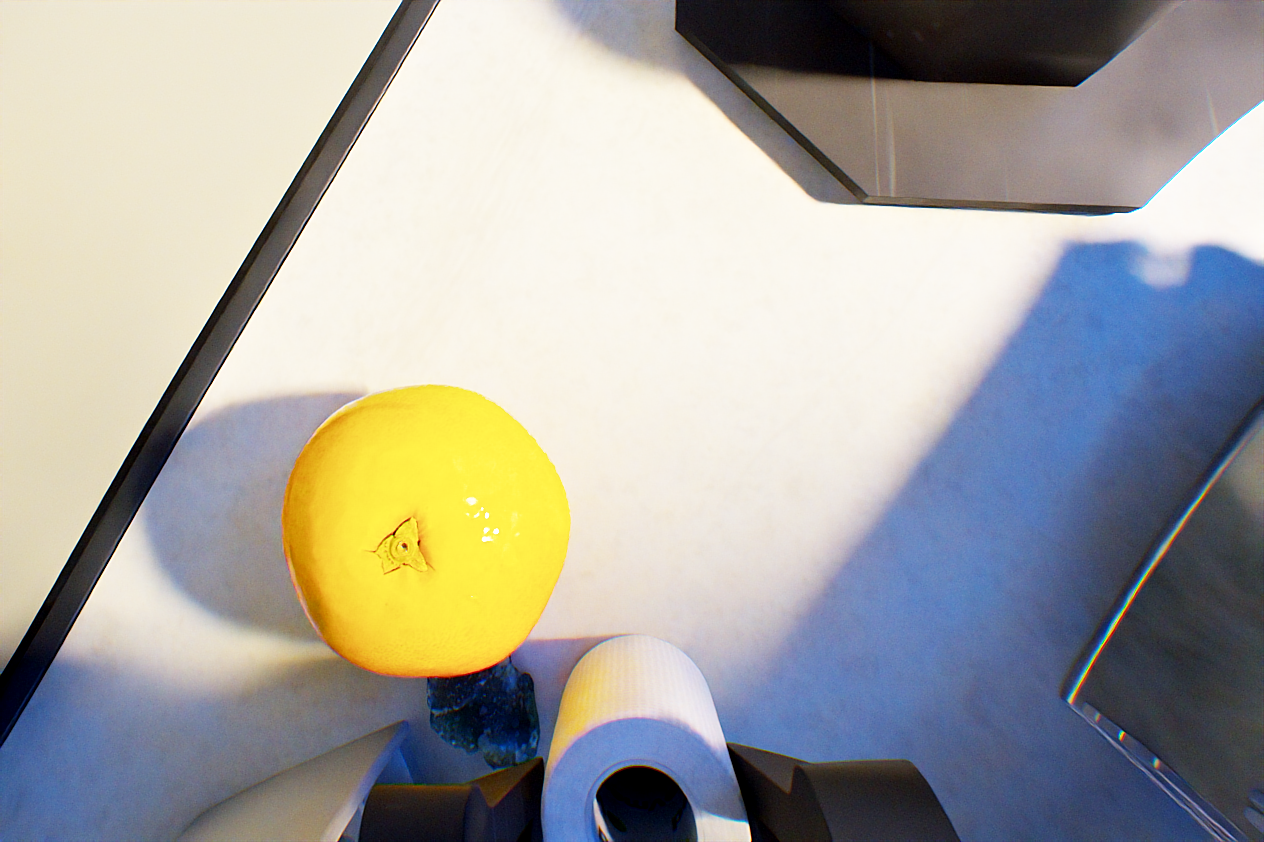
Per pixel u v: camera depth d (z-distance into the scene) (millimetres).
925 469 249
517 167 300
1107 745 223
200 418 292
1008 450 246
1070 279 258
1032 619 232
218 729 259
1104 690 223
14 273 193
